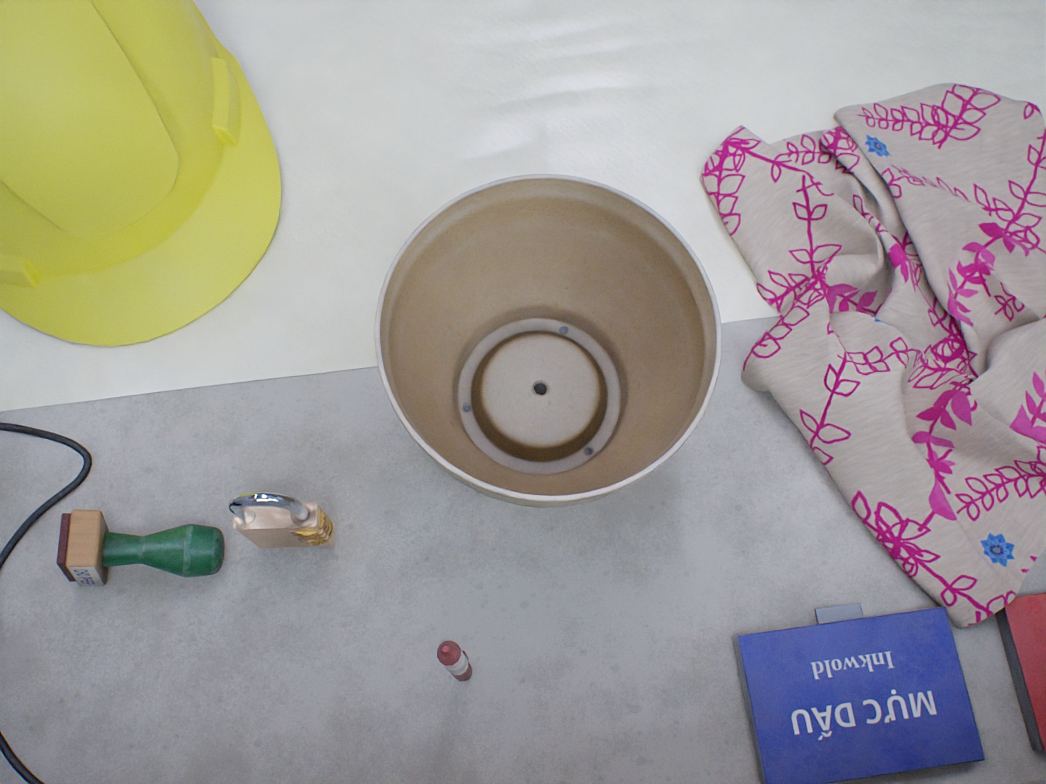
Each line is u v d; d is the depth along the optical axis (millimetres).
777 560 551
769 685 517
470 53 652
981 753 508
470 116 636
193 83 548
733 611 541
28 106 473
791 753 507
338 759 514
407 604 540
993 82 651
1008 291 583
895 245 576
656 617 540
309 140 629
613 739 520
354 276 600
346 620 537
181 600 538
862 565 550
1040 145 633
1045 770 518
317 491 559
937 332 591
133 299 579
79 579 517
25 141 478
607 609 541
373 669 529
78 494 556
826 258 606
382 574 545
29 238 531
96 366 579
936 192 595
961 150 631
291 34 654
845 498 556
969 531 555
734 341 591
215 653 530
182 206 574
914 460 534
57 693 522
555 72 648
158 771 511
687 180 624
